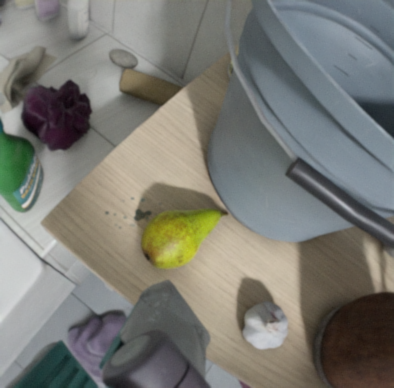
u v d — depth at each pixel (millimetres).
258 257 350
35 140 575
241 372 292
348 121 141
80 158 587
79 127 575
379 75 324
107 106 652
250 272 340
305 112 171
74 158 583
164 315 72
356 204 160
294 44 143
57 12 714
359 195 192
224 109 289
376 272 388
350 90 362
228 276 331
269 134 213
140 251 317
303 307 339
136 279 304
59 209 310
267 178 249
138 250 317
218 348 297
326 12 292
